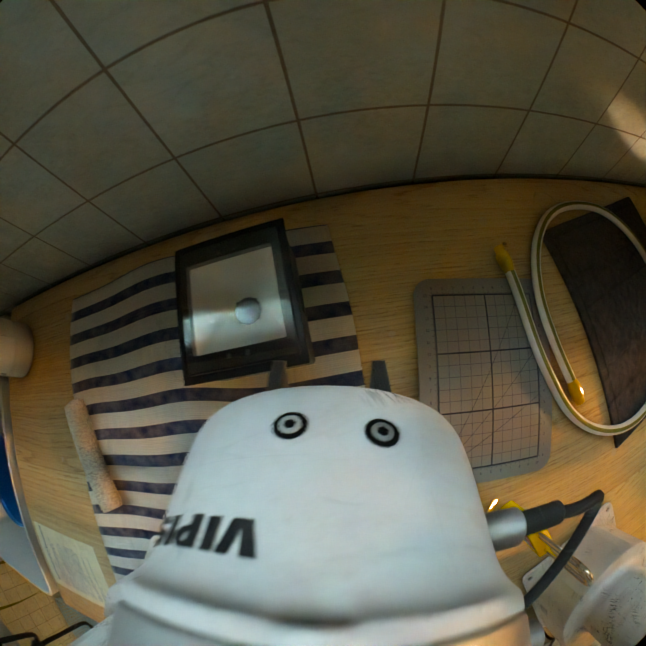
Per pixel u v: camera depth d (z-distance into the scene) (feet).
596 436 0.652
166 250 0.969
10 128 0.310
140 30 0.278
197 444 0.206
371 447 0.170
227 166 0.729
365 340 0.822
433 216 0.869
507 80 0.468
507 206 0.845
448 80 0.500
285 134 0.655
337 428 0.181
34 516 0.836
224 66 0.424
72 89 0.327
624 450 0.612
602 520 0.550
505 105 0.554
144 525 0.780
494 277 0.807
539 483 0.662
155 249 0.978
